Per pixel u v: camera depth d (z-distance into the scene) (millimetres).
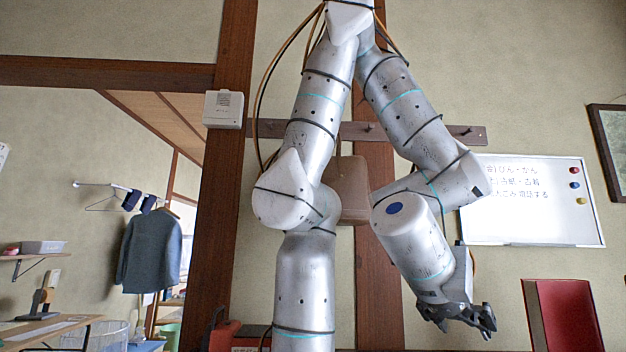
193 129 2776
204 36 935
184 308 706
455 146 466
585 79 944
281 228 448
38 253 1516
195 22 949
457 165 449
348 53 499
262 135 830
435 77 925
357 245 763
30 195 1600
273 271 744
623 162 859
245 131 842
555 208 808
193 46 923
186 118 2580
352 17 478
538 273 768
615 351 722
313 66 496
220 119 814
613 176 834
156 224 2431
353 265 756
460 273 420
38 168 1643
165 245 2413
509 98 913
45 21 928
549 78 940
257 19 961
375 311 720
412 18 987
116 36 923
